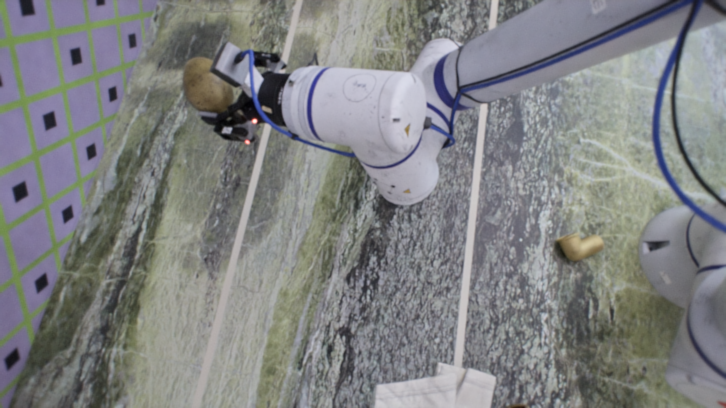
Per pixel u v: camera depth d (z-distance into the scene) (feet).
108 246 3.117
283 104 2.094
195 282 3.040
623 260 3.067
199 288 3.028
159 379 2.863
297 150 3.321
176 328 2.953
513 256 3.079
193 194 3.225
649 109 3.400
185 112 3.418
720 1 1.244
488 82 1.912
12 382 2.827
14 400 2.835
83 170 3.149
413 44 3.584
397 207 3.187
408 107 1.920
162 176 3.267
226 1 3.716
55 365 2.893
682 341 2.270
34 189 2.754
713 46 3.556
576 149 3.309
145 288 3.031
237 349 2.912
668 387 2.832
